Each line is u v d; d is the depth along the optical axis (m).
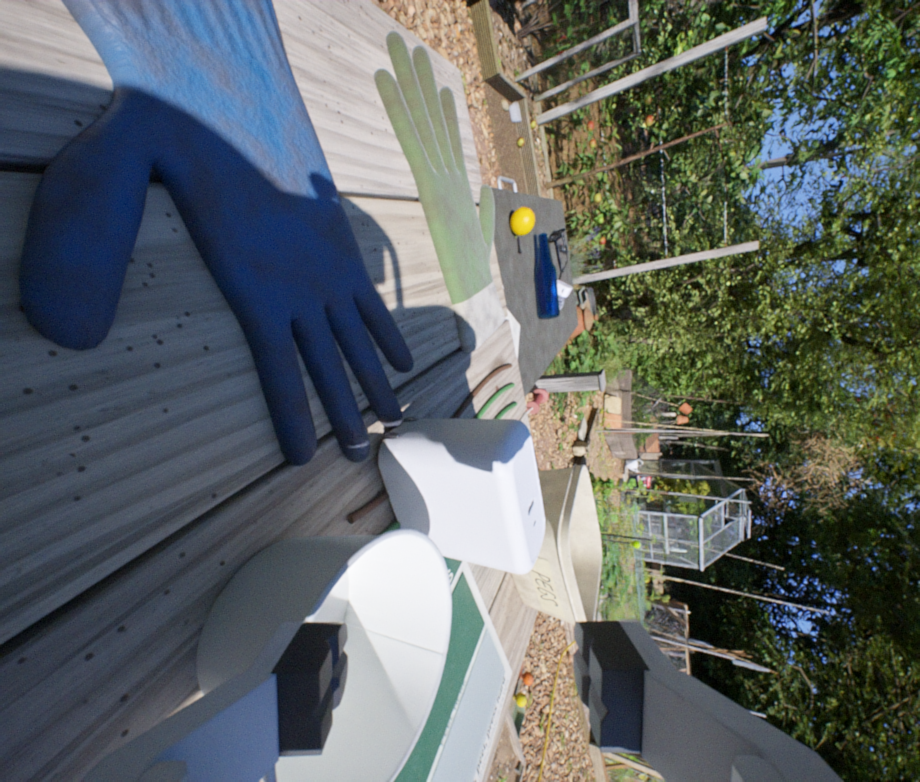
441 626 0.167
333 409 0.182
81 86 0.111
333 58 0.201
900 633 6.694
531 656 2.539
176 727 0.058
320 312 0.172
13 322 0.098
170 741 0.056
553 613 0.383
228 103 0.138
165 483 0.125
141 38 0.116
